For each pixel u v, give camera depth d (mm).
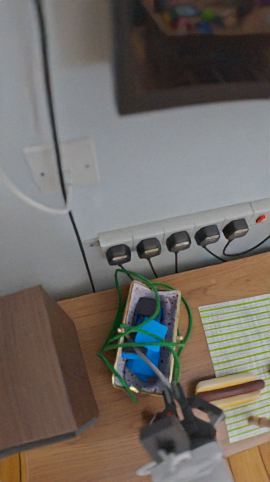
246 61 203
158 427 294
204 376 616
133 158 412
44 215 480
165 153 419
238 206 603
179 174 470
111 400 594
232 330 658
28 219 479
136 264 769
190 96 226
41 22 186
